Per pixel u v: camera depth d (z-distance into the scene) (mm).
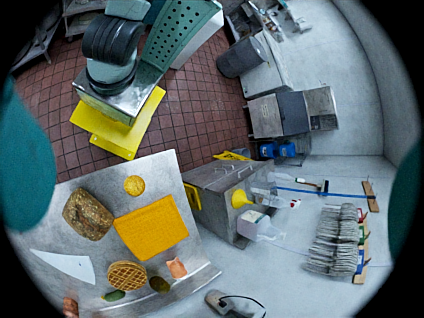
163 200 430
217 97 1786
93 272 214
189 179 1035
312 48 1257
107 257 280
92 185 291
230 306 284
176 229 459
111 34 117
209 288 420
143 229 378
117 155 1017
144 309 247
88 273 197
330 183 971
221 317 241
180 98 1422
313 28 998
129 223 349
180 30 206
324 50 1097
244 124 2179
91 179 290
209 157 1695
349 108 1162
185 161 1477
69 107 665
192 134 1534
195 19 173
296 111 1538
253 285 387
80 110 354
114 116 367
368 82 666
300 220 721
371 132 890
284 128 1628
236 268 524
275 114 1684
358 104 989
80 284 146
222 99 1849
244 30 1885
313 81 1545
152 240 393
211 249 713
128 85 303
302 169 1560
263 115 1846
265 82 1741
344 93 1152
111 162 980
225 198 647
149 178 416
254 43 1255
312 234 550
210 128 1705
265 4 1220
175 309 291
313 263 339
